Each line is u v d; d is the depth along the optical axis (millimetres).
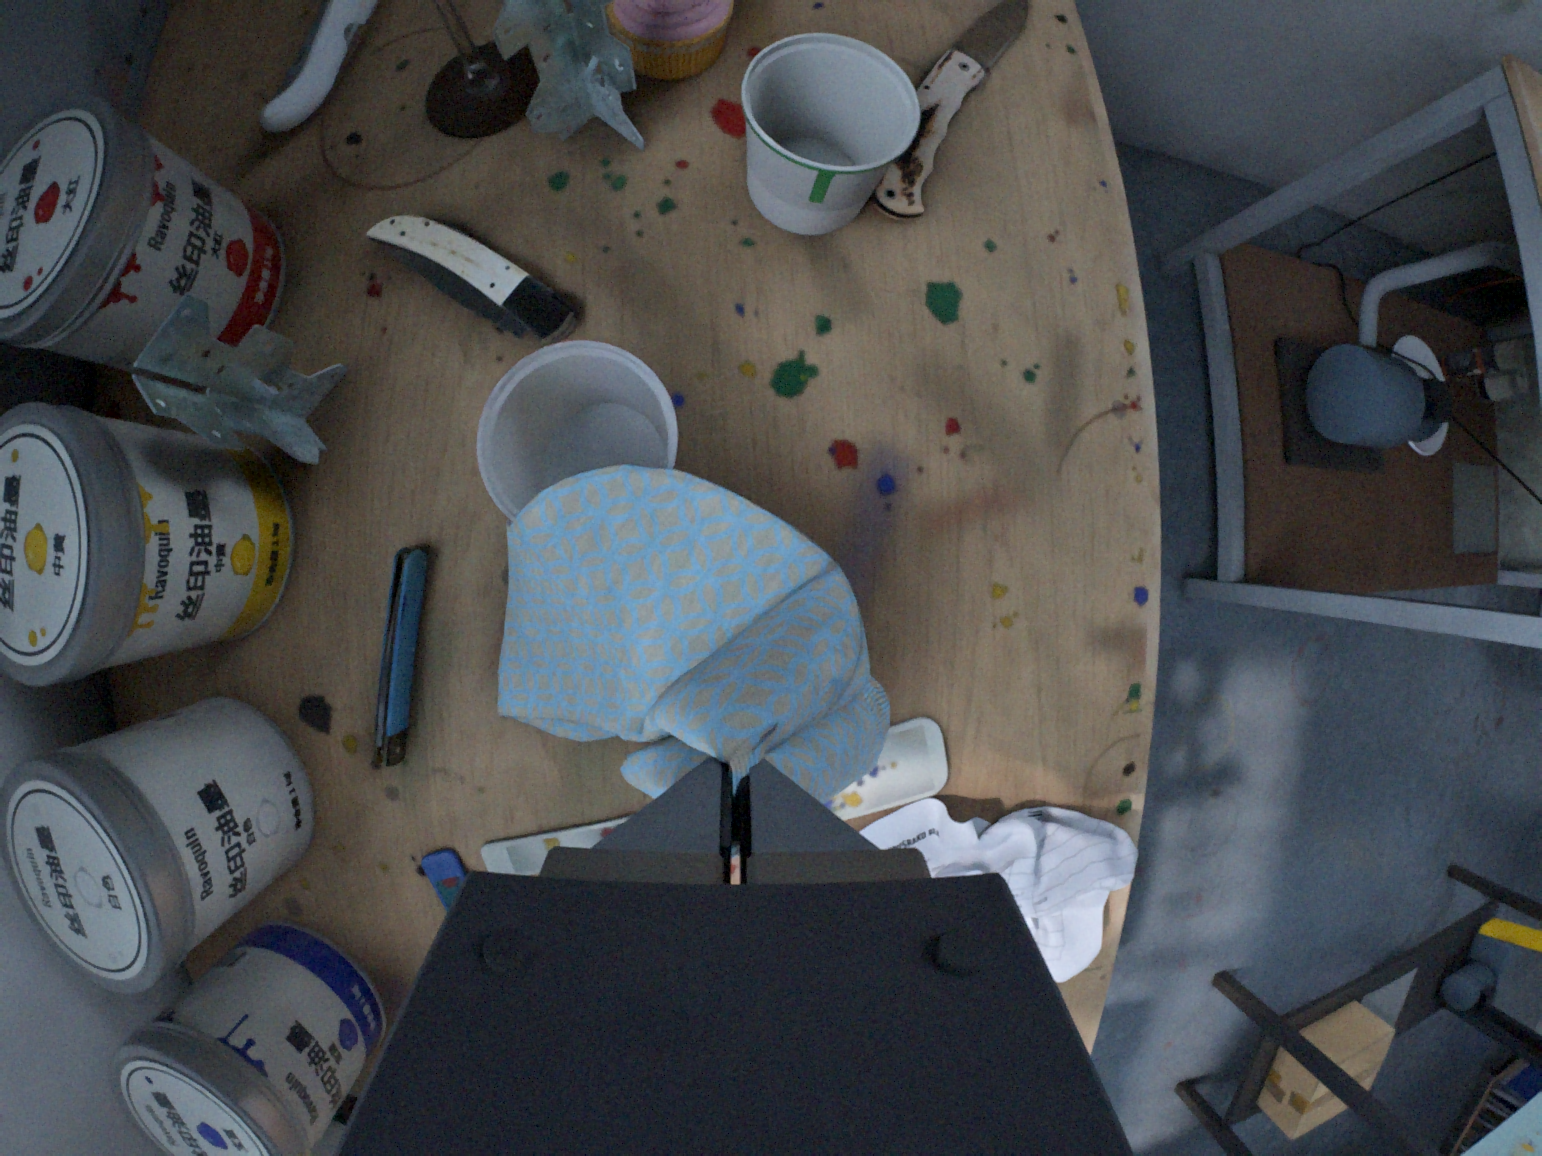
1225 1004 1294
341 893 293
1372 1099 717
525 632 260
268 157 250
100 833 161
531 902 72
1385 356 762
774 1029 56
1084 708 302
